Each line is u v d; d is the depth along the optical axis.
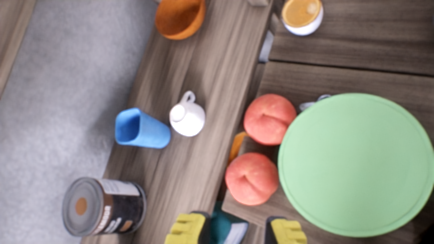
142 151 0.683
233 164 0.496
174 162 0.631
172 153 0.639
